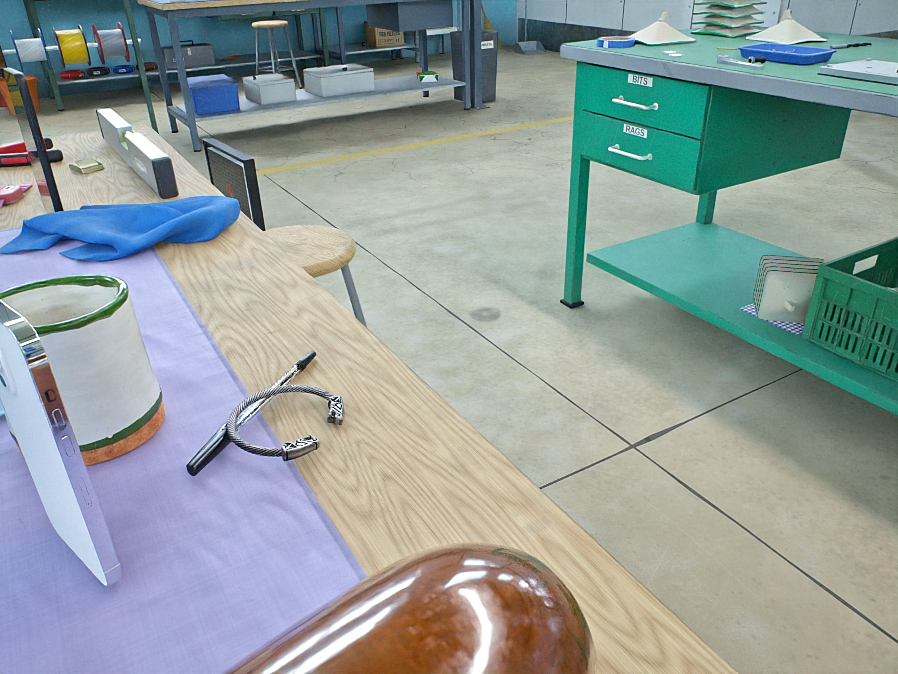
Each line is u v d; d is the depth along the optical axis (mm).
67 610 345
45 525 396
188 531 389
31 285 448
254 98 4771
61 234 766
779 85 1542
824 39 1990
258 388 514
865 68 1513
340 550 374
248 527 391
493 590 236
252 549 377
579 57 2047
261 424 474
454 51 5526
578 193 2280
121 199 909
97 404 426
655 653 317
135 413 446
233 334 587
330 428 470
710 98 1757
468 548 259
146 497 414
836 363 1797
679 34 2047
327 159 4241
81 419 424
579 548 372
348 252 1671
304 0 4404
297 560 369
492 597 233
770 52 1701
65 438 308
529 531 384
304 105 4707
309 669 205
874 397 1690
